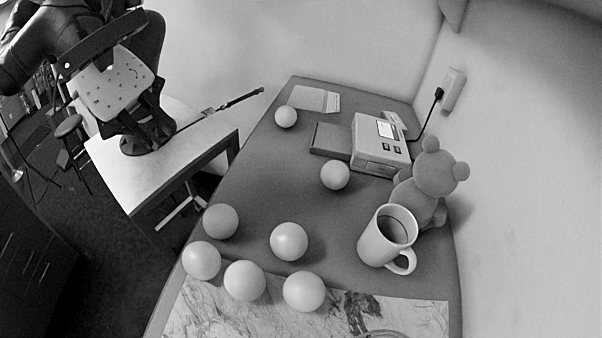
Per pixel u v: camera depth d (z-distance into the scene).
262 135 0.581
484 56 0.351
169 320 0.254
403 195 0.360
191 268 0.274
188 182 1.149
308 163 0.525
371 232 0.323
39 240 0.579
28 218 0.508
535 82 0.197
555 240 0.141
